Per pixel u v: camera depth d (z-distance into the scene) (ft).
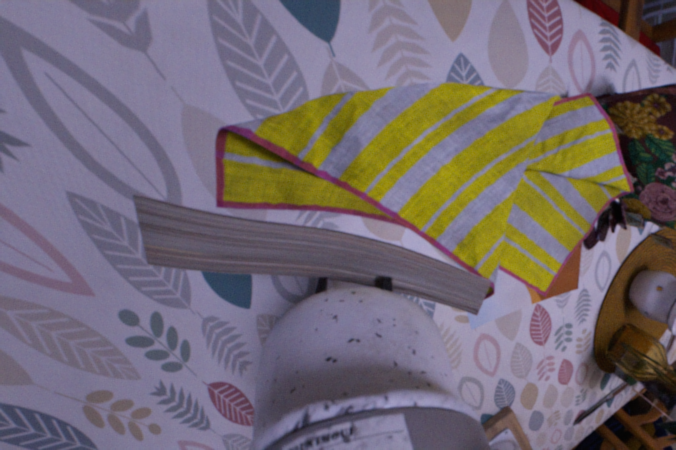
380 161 0.206
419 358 0.197
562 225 0.705
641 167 0.503
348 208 0.254
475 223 0.517
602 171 0.515
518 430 1.434
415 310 0.218
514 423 1.352
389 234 0.393
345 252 0.188
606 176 0.538
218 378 0.172
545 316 1.021
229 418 0.243
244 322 0.193
